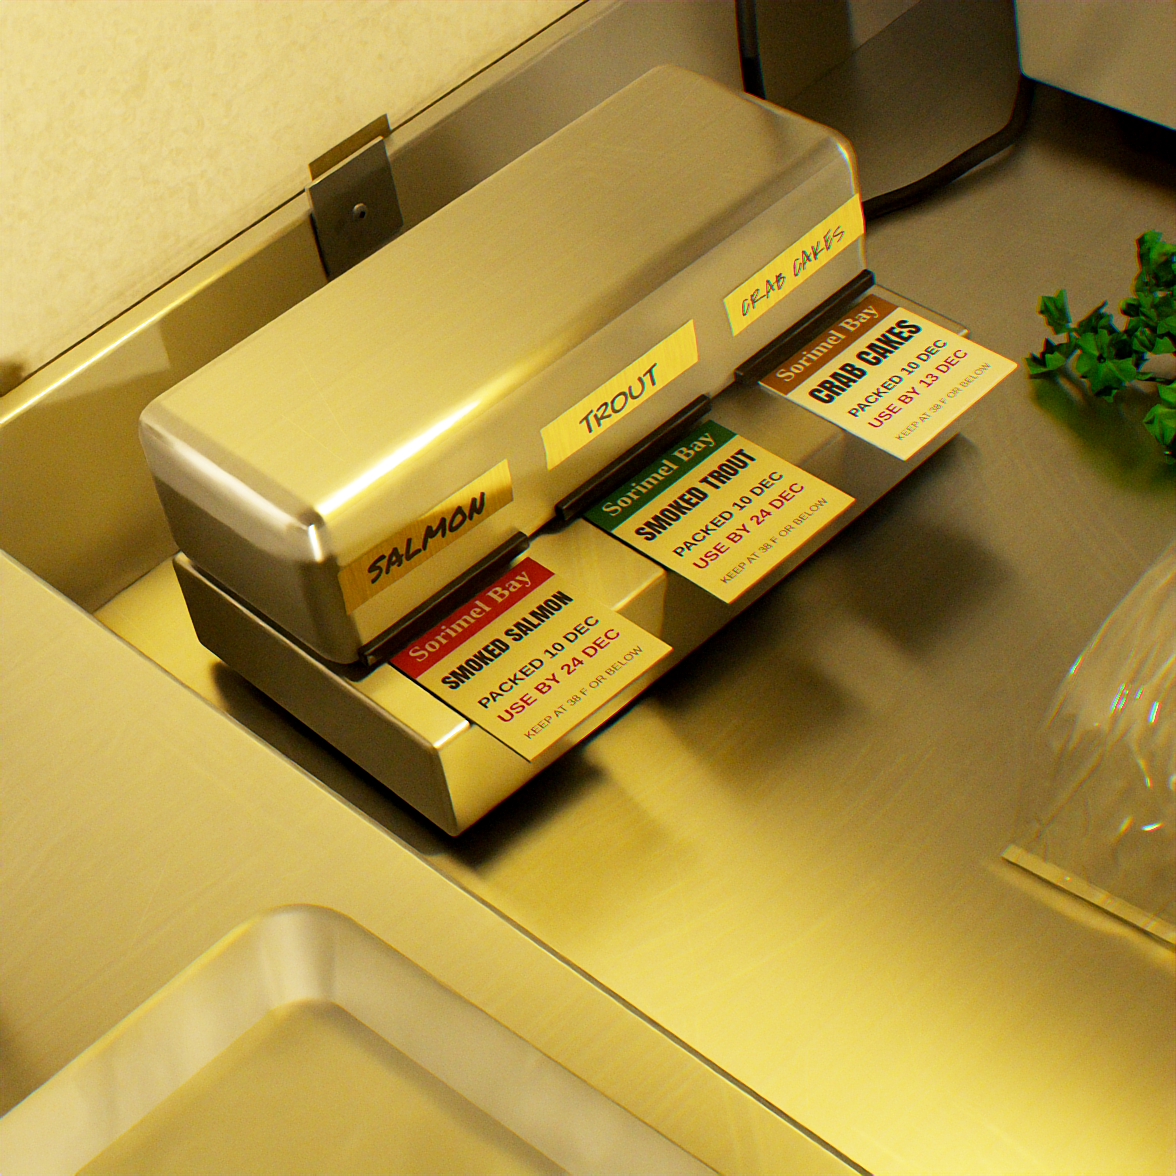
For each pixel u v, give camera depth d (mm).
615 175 908
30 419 935
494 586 859
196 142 956
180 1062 637
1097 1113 682
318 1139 613
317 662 857
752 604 890
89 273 948
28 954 693
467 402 833
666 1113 593
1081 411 916
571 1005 628
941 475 912
